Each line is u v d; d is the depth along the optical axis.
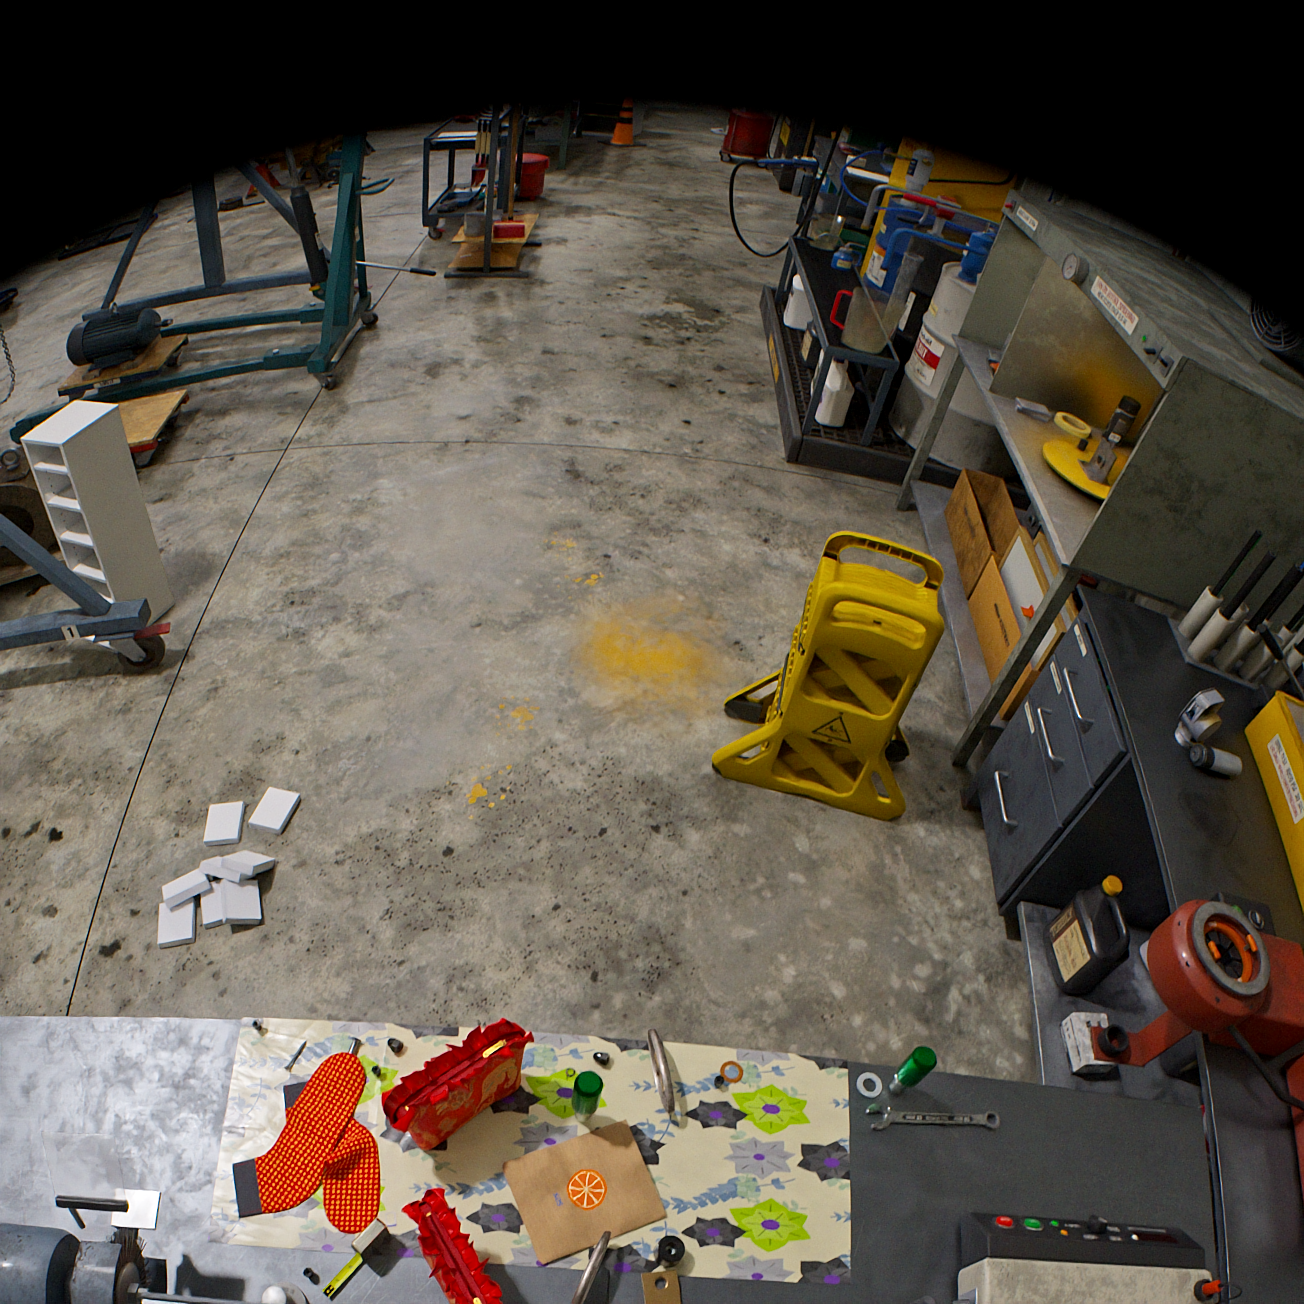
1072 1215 1.430
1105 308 1.310
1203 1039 1.534
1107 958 2.125
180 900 2.329
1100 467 1.895
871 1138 1.426
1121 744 1.772
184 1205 1.314
